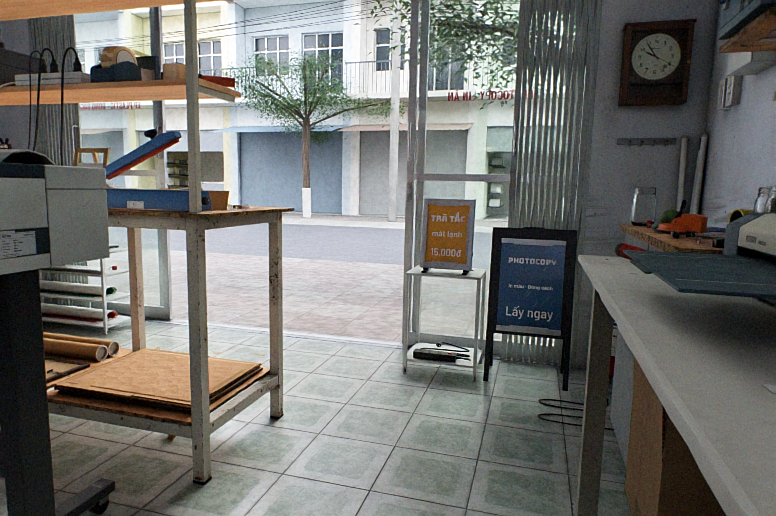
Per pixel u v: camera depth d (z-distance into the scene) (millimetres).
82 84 1595
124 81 1551
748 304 655
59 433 1969
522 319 2546
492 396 2408
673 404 340
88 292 3364
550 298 2513
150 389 1804
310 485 1661
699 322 558
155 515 1495
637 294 705
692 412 328
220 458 1813
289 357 2896
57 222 1208
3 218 1085
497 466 1799
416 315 2917
